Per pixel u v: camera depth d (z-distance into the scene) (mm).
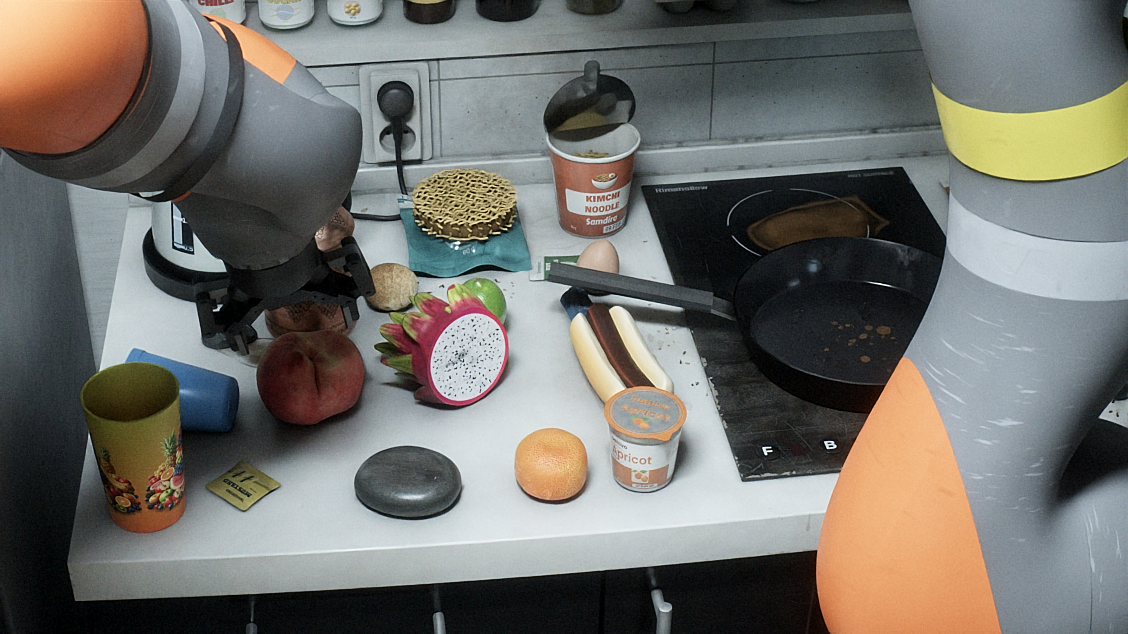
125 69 829
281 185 1072
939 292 887
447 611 1365
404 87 1746
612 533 1311
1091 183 787
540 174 1819
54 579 1536
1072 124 775
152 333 1588
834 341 1511
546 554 1316
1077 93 771
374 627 1369
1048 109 777
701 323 1558
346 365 1425
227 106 1010
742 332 1479
